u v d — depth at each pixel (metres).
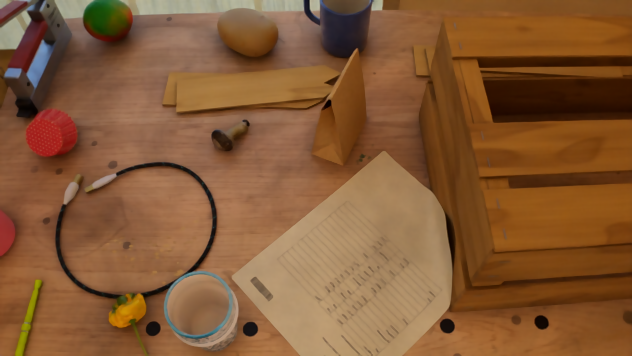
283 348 0.650
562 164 0.542
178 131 0.806
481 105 0.584
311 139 0.798
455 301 0.645
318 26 0.911
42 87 0.832
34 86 0.814
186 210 0.742
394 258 0.706
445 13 0.927
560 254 0.515
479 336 0.655
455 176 0.625
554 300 0.653
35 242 0.718
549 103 0.796
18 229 0.727
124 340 0.653
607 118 0.818
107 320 0.666
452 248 0.650
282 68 0.865
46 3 0.816
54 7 0.840
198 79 0.844
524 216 0.513
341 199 0.749
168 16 0.926
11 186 0.761
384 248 0.713
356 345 0.650
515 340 0.652
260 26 0.831
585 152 0.549
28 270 0.697
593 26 0.640
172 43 0.894
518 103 0.793
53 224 0.731
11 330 0.657
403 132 0.804
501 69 0.847
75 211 0.741
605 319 0.662
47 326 0.661
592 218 0.512
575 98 0.787
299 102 0.826
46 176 0.769
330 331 0.659
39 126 0.733
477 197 0.545
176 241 0.719
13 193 0.755
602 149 0.551
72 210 0.742
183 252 0.711
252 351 0.648
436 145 0.711
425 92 0.763
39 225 0.730
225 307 0.658
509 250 0.498
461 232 0.635
